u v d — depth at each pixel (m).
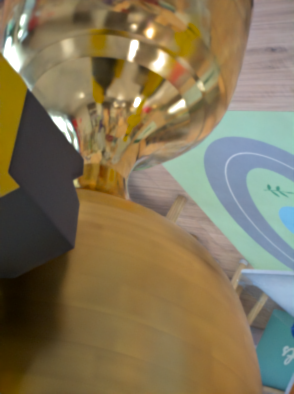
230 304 0.094
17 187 0.070
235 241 3.052
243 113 2.283
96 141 0.121
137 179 2.990
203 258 0.096
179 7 0.122
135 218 0.093
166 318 0.084
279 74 2.056
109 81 0.121
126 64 0.121
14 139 0.073
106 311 0.081
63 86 0.123
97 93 0.122
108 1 0.120
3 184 0.068
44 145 0.078
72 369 0.076
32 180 0.073
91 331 0.079
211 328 0.088
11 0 0.131
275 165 2.444
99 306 0.081
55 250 0.075
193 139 0.134
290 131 2.251
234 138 2.421
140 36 0.121
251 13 0.142
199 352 0.084
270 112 2.217
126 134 0.122
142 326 0.082
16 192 0.071
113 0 0.120
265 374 3.210
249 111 2.260
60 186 0.078
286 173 2.454
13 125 0.074
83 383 0.075
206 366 0.084
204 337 0.086
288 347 3.224
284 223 2.741
